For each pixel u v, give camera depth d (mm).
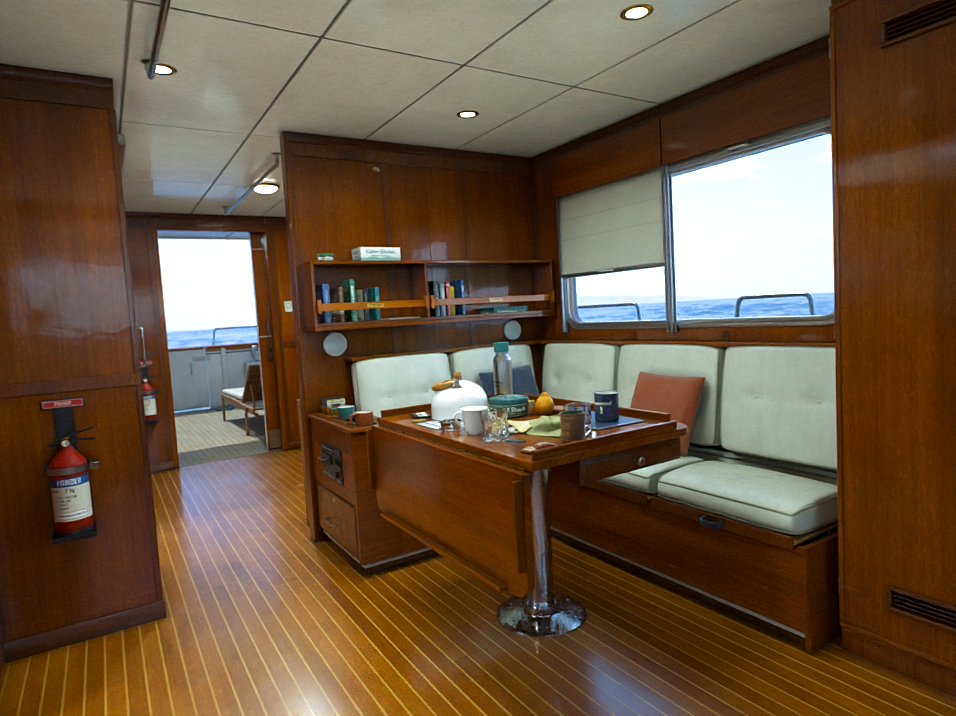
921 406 1614
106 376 2217
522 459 1567
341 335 3086
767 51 2307
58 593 2163
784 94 2295
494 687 1785
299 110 2647
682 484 2216
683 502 2205
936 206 1547
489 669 1877
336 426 2634
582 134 3270
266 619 2280
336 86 2401
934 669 1661
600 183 3155
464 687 1794
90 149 2177
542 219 3676
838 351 1779
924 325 1592
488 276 3569
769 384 2356
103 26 1828
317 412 3043
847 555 1813
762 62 2413
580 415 1689
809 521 1893
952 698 1621
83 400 2182
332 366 3078
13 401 2079
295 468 4639
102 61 2061
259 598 2460
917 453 1632
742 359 2474
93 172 2184
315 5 1779
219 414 7798
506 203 3623
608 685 1763
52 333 2132
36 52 1969
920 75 1552
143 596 2307
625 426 1913
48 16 1753
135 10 1748
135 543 2287
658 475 2373
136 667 2005
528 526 1533
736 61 2387
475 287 3523
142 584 2304
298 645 2083
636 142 2927
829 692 1675
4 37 1859
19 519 2097
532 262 3520
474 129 3068
